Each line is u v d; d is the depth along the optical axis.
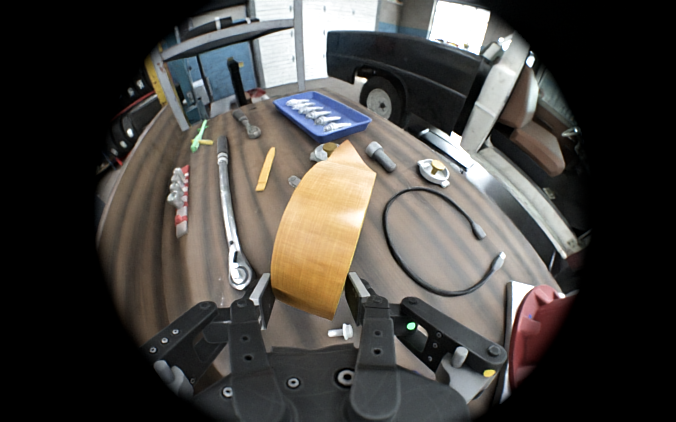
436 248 0.228
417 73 1.095
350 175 0.114
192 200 0.255
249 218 0.242
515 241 0.237
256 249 0.214
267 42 2.439
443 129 1.204
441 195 0.284
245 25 0.323
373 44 1.236
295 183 0.275
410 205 0.272
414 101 1.285
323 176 0.109
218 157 0.295
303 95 0.501
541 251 1.137
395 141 0.385
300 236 0.091
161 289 0.153
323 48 3.143
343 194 0.100
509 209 1.461
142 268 0.133
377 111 1.904
